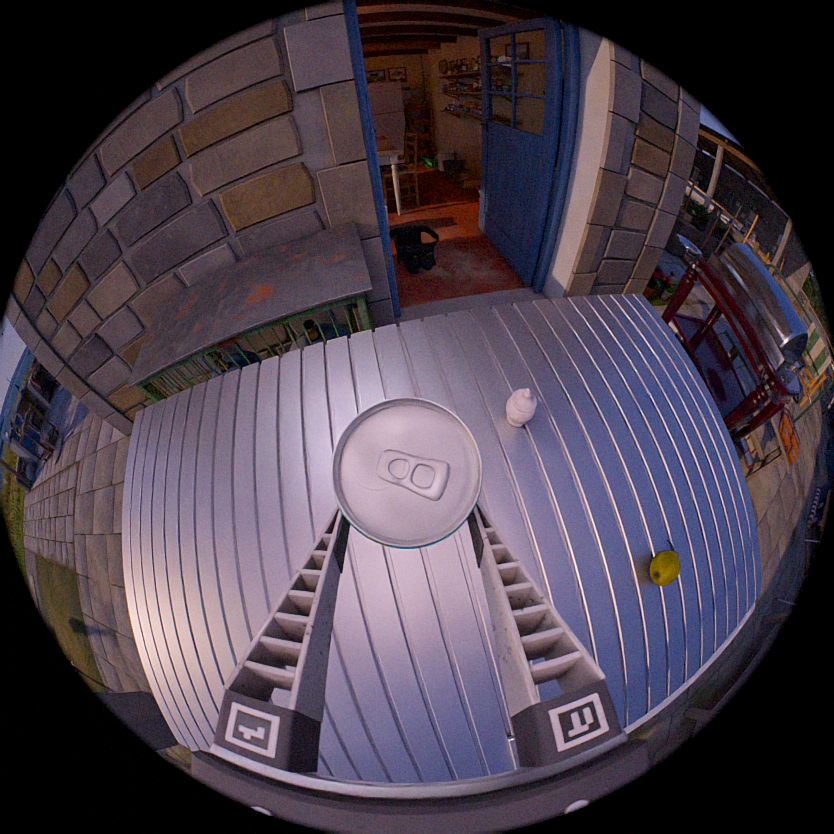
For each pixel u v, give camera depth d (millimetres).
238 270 892
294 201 811
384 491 115
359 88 560
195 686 275
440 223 2377
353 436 120
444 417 124
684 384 532
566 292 1555
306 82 388
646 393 524
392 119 2851
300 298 745
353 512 113
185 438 552
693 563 341
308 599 83
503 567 94
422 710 294
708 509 381
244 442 536
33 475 1346
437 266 2014
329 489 483
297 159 674
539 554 408
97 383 1035
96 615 781
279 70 305
